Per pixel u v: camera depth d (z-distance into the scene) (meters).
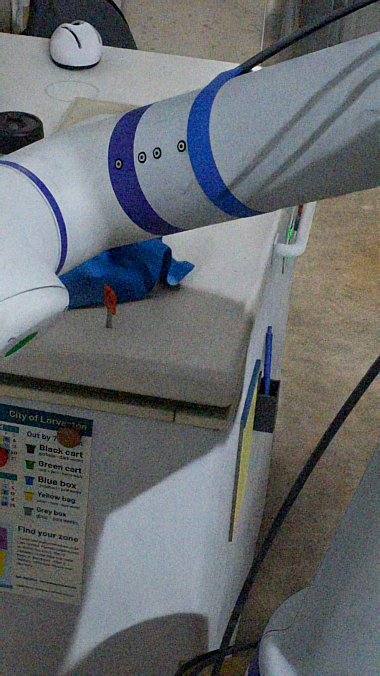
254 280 1.746
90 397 1.617
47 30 2.457
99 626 1.785
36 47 2.321
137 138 1.071
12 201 1.067
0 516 1.722
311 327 3.348
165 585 1.733
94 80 2.225
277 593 2.583
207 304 1.690
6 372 1.617
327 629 0.916
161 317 1.659
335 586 0.905
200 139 1.026
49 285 1.049
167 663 1.796
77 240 1.111
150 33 4.192
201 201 1.051
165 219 1.085
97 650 1.805
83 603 1.770
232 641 2.366
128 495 1.674
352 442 2.981
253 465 2.208
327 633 0.916
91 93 2.182
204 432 1.611
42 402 1.631
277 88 0.986
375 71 0.928
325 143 0.960
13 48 2.311
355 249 3.678
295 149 0.976
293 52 4.146
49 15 2.474
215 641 1.965
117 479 1.665
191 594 1.733
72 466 1.666
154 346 1.607
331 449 2.956
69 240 1.103
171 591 1.736
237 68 1.055
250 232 1.846
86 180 1.103
